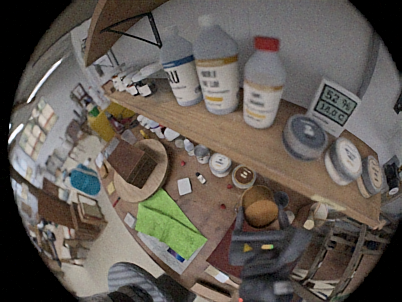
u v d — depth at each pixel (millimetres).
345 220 300
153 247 402
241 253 122
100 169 689
